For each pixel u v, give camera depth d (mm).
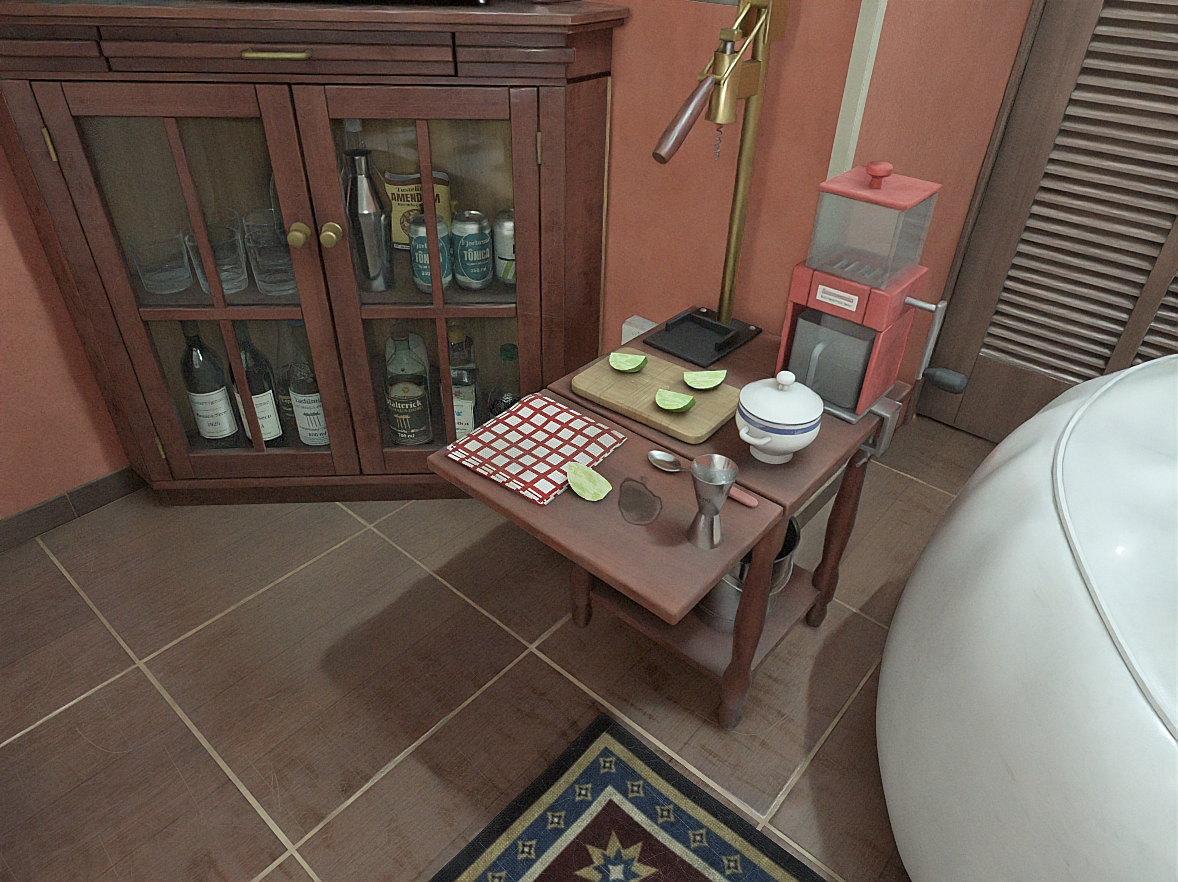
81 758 1080
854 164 1025
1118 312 1489
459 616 1306
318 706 1157
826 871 982
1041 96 1415
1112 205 1428
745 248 1152
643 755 1096
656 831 1009
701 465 761
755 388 874
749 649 1029
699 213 1179
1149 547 752
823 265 939
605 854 985
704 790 1065
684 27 1067
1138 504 786
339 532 1467
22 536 1412
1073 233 1478
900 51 994
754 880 961
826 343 1067
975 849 763
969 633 815
